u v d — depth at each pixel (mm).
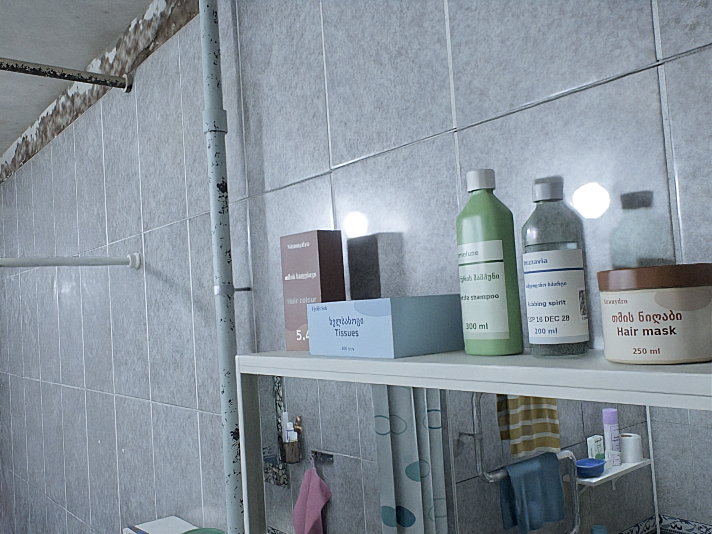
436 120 827
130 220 1644
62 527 2166
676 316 492
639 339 503
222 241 1152
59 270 2142
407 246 871
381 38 904
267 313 1147
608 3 644
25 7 1518
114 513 1772
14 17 1567
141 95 1575
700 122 579
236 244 1229
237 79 1215
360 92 941
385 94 900
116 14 1580
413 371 650
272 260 1131
